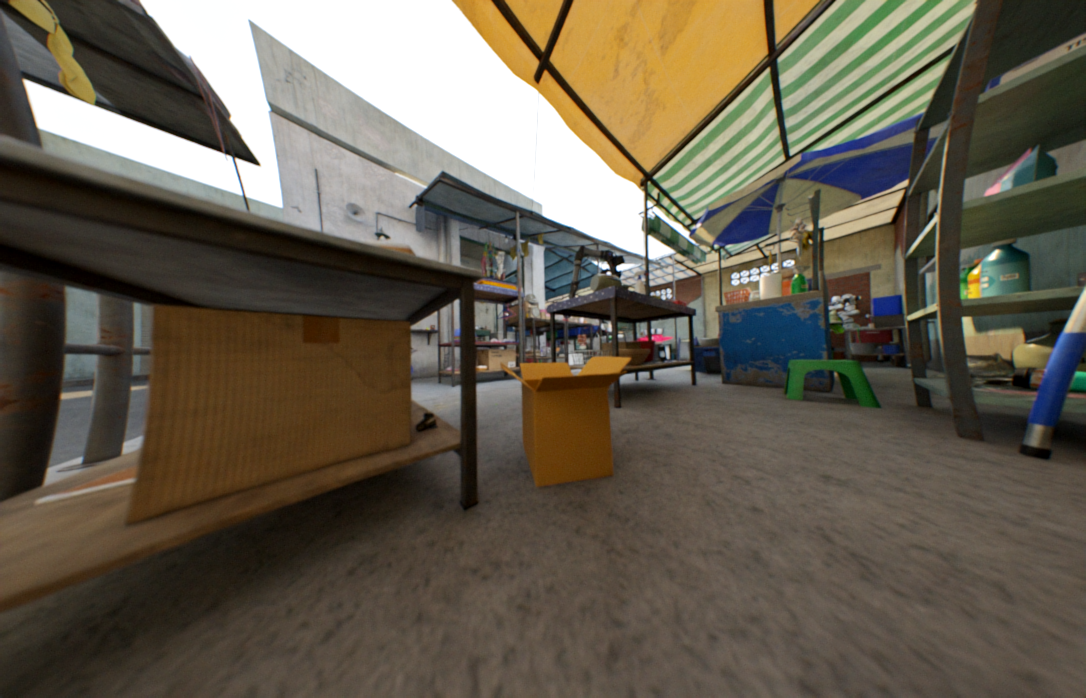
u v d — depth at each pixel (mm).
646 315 2493
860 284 5847
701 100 2268
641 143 2457
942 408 1505
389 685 285
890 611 373
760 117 2574
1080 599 445
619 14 1697
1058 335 1296
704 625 324
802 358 1996
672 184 3040
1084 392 1176
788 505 552
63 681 363
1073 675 353
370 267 436
